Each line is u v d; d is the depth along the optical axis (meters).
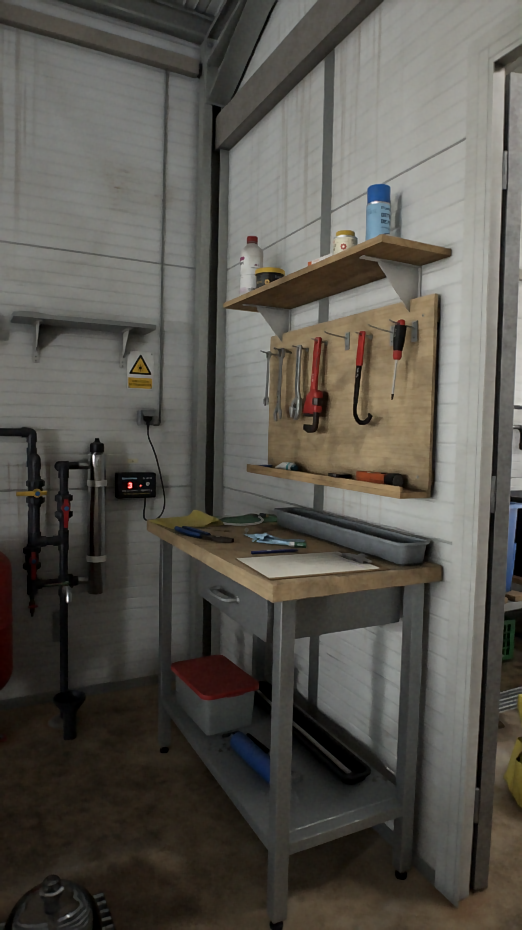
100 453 2.520
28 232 2.424
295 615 1.441
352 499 1.892
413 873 1.607
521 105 1.434
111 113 2.542
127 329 2.513
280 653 1.362
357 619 1.526
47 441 2.507
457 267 1.487
